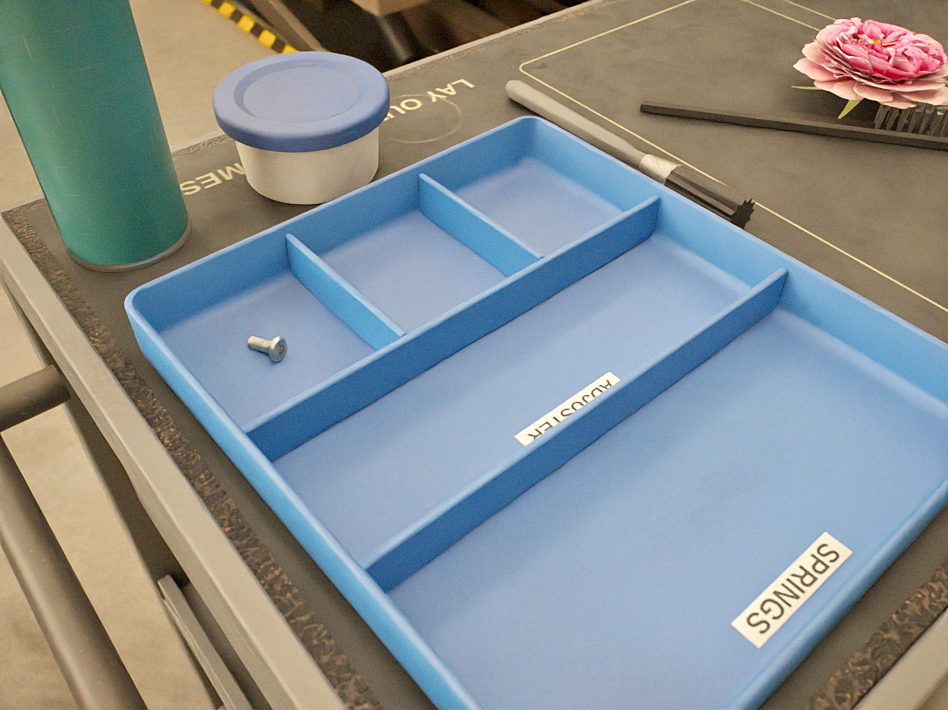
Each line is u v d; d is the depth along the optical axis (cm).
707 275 44.8
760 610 31.2
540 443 33.4
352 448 36.4
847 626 31.2
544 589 31.8
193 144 55.1
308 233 43.8
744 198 46.4
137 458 34.2
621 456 36.2
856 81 55.9
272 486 32.0
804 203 50.2
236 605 29.7
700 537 33.4
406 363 38.3
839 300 39.7
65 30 36.4
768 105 58.4
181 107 216.9
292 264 43.7
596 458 36.2
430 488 35.0
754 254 42.3
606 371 39.8
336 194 49.6
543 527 33.7
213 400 34.2
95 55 37.8
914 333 37.5
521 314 42.6
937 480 35.4
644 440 36.9
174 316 41.0
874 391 39.0
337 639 30.7
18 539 39.3
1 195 188.9
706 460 36.1
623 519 34.0
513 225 47.8
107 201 42.3
